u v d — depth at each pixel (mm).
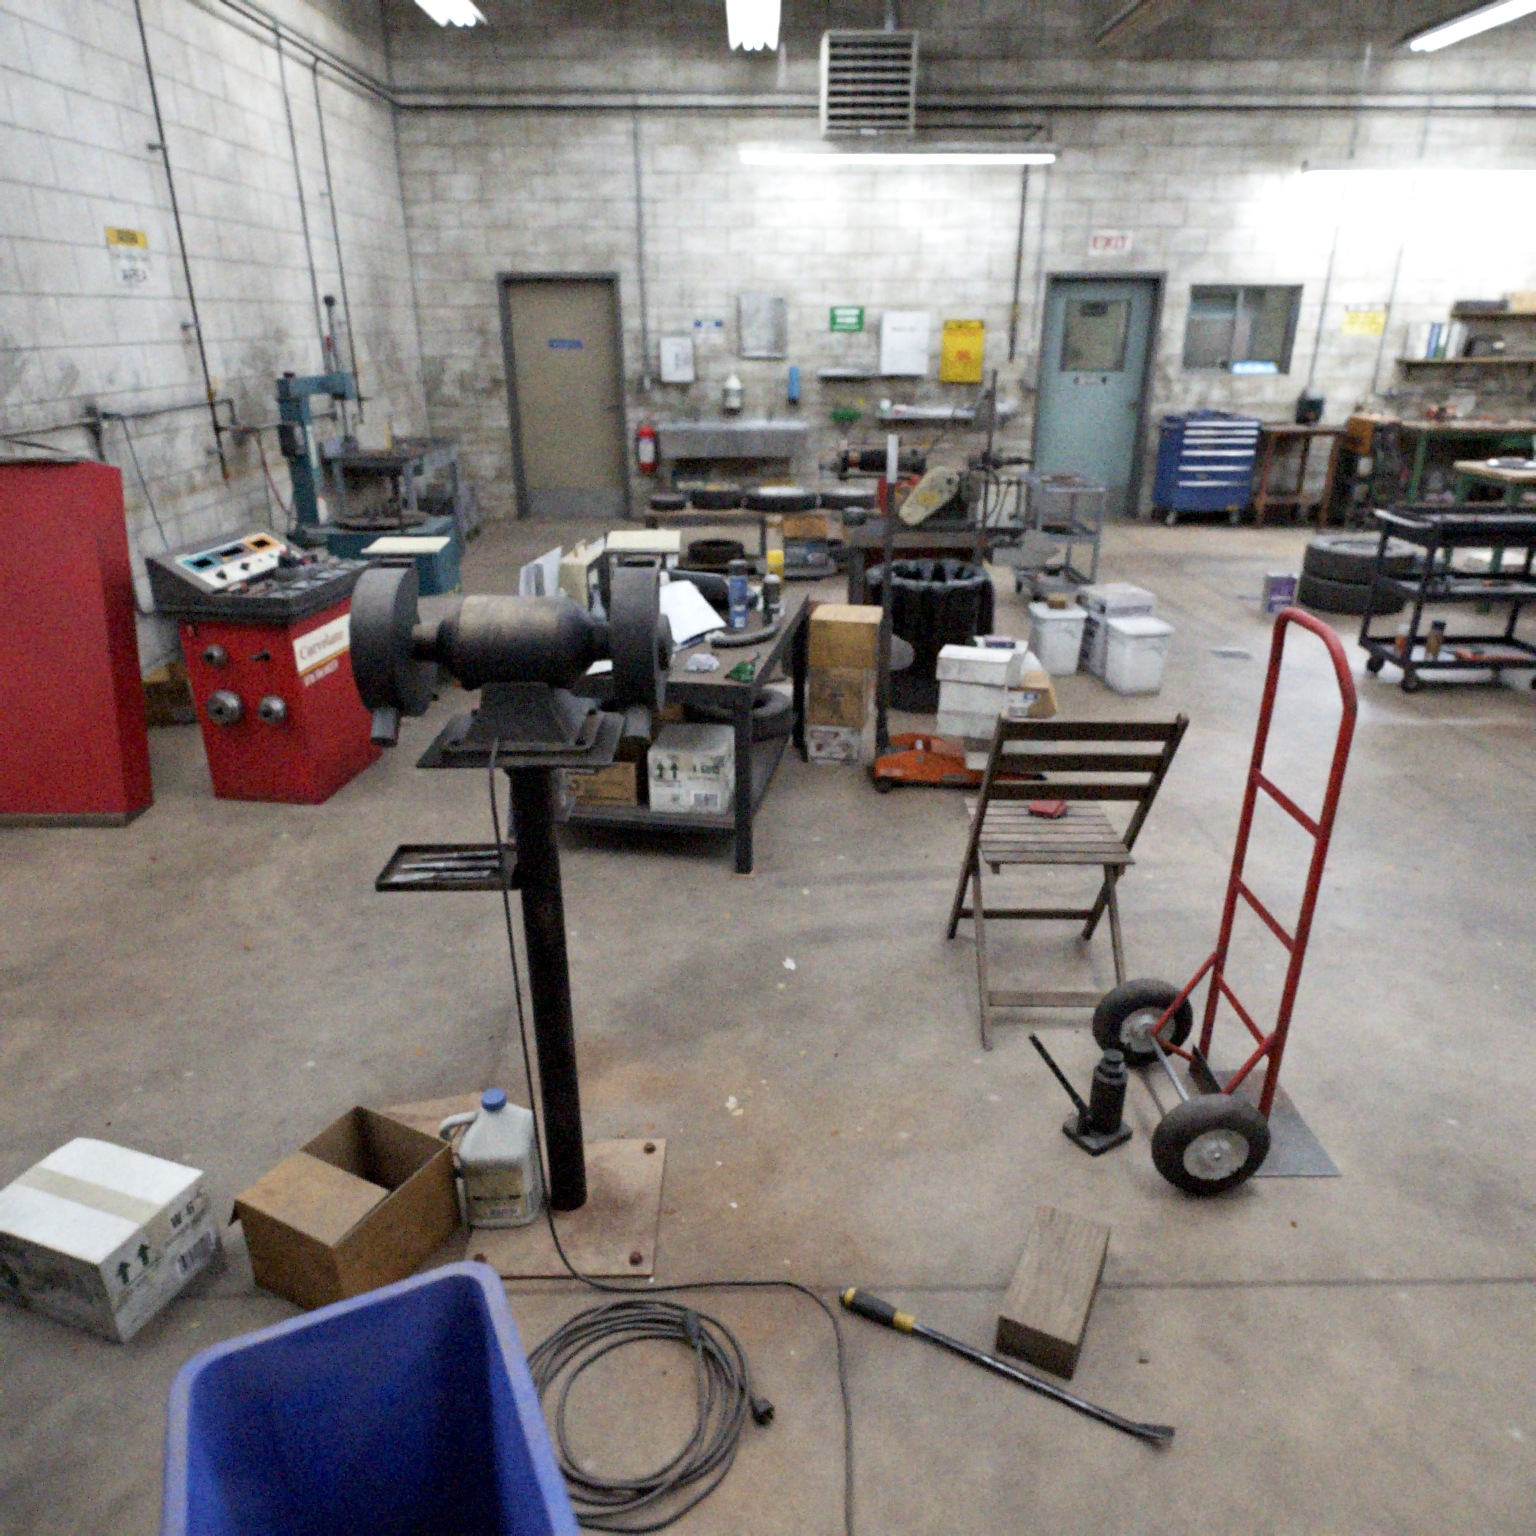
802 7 8546
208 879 3641
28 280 4348
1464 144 8974
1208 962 2550
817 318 9415
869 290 9335
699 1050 2788
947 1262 2162
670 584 3965
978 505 9463
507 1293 2095
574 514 10177
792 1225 2251
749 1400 1888
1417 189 9094
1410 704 5262
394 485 8494
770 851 3826
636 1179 2358
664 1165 2411
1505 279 9371
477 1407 1525
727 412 9702
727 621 4071
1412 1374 1932
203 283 5734
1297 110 8862
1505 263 9320
